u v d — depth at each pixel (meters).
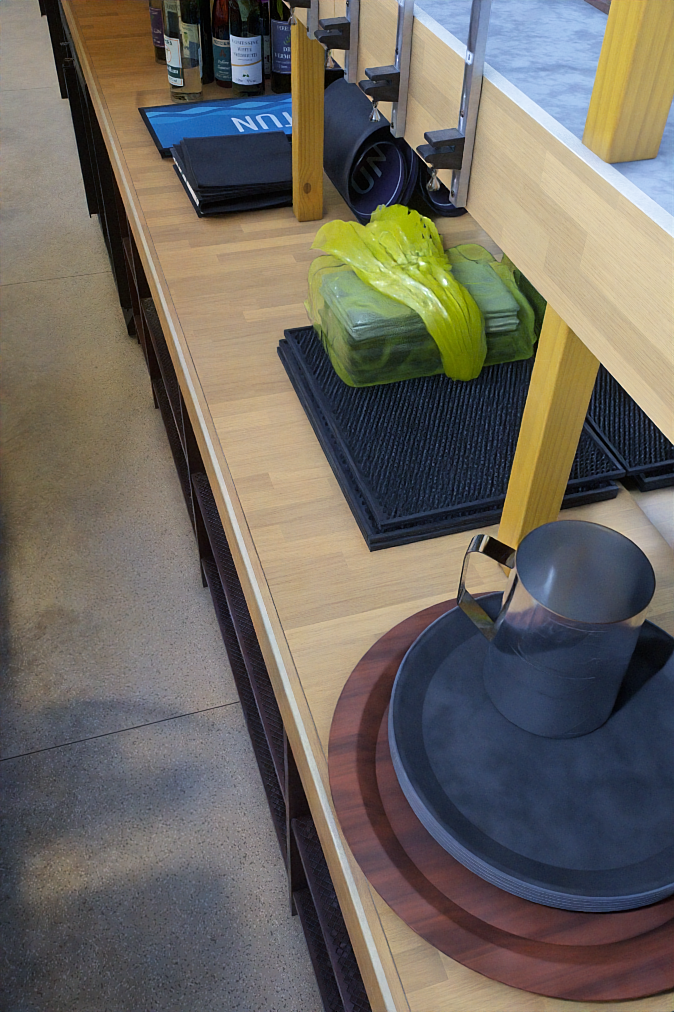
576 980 0.770
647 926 0.819
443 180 1.037
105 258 3.538
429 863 0.855
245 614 1.771
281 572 1.119
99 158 2.702
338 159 1.728
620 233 0.726
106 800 1.915
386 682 0.992
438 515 1.163
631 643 0.847
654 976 0.774
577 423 0.961
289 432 1.313
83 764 1.974
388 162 1.809
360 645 1.041
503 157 0.889
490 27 1.010
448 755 0.909
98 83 2.281
